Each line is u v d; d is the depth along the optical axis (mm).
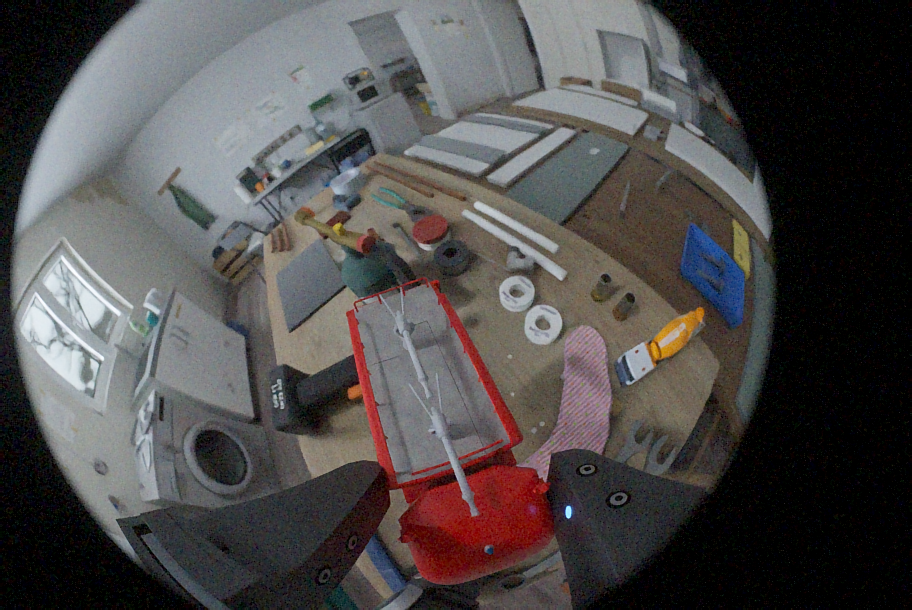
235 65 1460
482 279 373
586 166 492
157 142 1469
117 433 496
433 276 418
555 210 460
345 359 328
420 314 122
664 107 409
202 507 487
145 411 655
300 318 488
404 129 2375
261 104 1946
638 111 560
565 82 1738
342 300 477
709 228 200
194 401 967
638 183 395
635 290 236
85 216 763
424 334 113
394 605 50
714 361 90
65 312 438
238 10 651
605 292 244
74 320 505
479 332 325
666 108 399
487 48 2434
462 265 387
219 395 1152
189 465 595
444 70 2543
